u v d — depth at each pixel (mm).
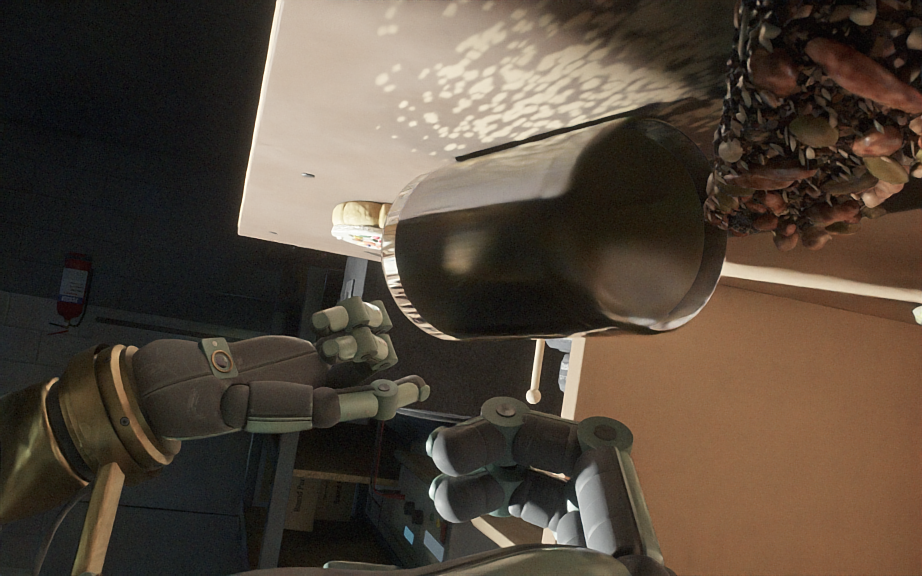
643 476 431
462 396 1025
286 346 387
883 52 92
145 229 4977
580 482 178
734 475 448
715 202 182
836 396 468
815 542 463
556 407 1055
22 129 4787
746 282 426
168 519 4977
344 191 438
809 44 94
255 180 449
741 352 450
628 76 204
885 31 91
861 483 473
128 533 4910
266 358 380
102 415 329
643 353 432
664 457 435
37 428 332
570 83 217
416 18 190
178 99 3637
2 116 4664
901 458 482
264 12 2445
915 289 362
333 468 1910
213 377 357
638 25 174
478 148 301
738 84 122
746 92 116
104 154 4915
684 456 438
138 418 337
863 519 473
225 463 5080
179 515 4996
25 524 4762
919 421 486
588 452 182
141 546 4930
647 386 432
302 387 365
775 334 457
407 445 2473
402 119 276
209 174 5091
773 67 100
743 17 119
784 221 184
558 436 186
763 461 453
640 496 170
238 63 2978
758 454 452
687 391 440
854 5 92
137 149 4970
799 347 461
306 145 342
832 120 116
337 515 2557
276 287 5201
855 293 403
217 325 5092
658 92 211
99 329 4879
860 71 93
